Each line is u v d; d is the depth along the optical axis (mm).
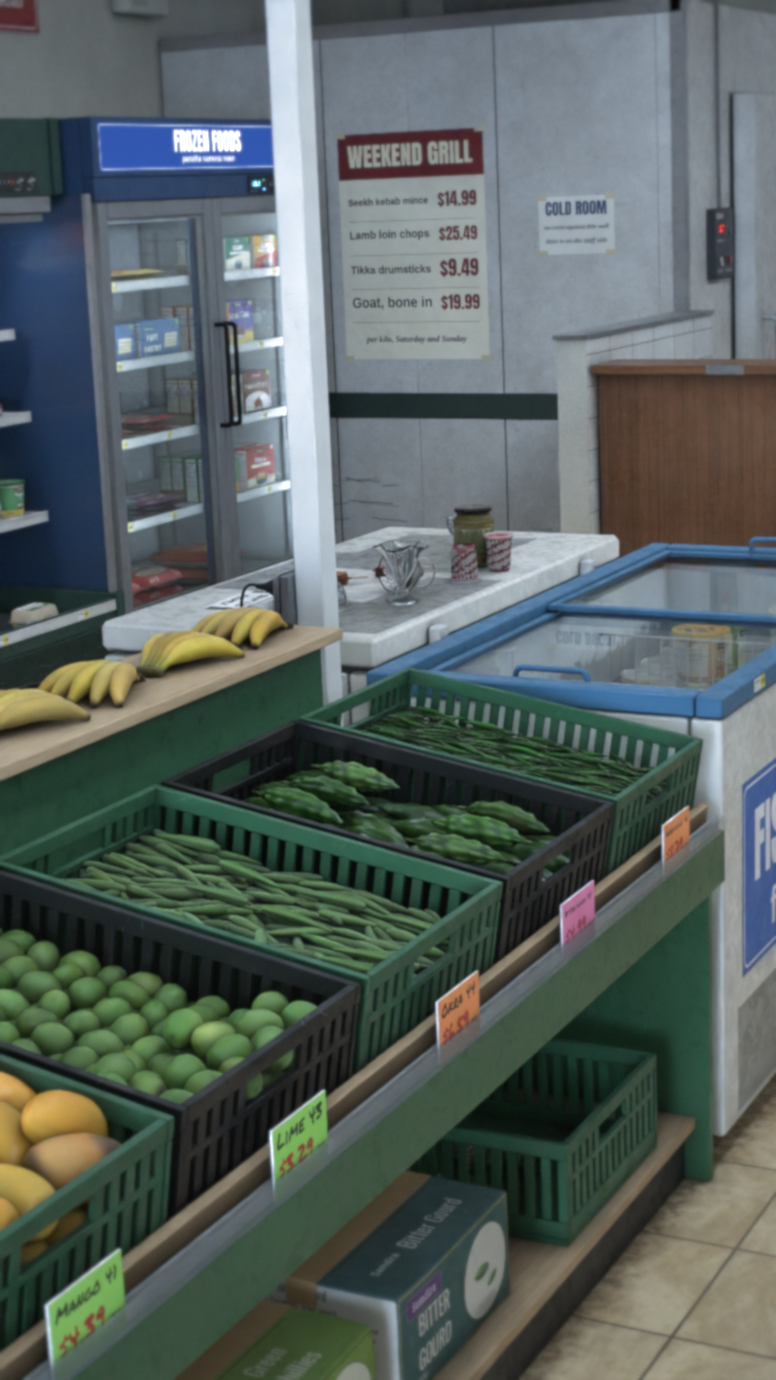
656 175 7729
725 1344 3244
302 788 3297
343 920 2885
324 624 4021
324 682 4045
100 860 3030
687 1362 3199
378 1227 3046
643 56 7654
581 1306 3375
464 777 3340
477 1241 3057
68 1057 2433
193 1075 2325
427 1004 2766
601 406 6812
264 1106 2384
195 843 3058
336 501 8631
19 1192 2036
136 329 7261
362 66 8165
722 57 7968
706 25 7792
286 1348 2732
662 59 7625
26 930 2787
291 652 3511
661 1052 3764
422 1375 2923
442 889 2936
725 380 6606
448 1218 3064
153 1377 2137
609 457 6838
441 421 8339
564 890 3133
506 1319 3112
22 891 2739
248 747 3334
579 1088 3857
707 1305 3360
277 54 3805
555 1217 3390
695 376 6648
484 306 8150
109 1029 2531
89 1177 2065
